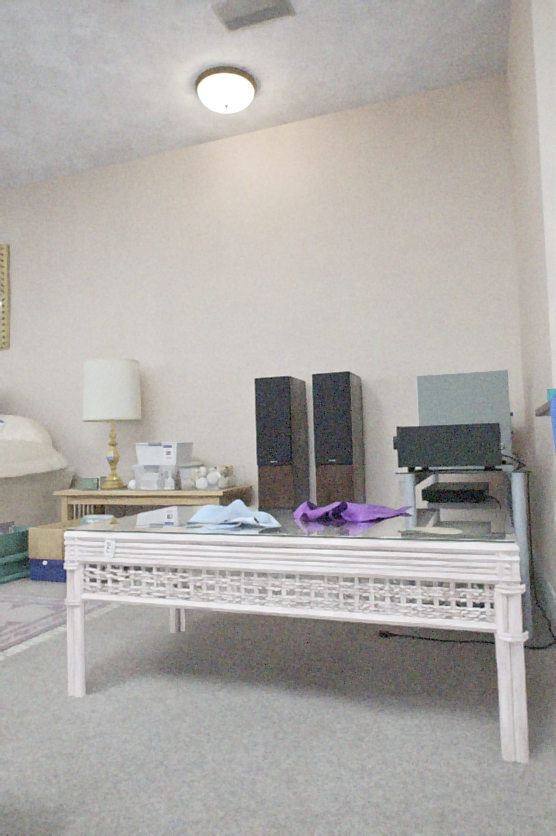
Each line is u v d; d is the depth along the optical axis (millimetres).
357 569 1209
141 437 3762
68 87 3090
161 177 3791
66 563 1458
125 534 1408
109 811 975
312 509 1577
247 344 3529
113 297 3883
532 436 2560
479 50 2893
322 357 3361
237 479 3515
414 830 905
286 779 1054
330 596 2322
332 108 3354
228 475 3187
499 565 1112
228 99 3072
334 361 3335
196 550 1339
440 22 2692
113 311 3878
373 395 3249
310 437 3366
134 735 1234
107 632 1943
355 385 3081
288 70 3003
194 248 3684
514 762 1087
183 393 3668
